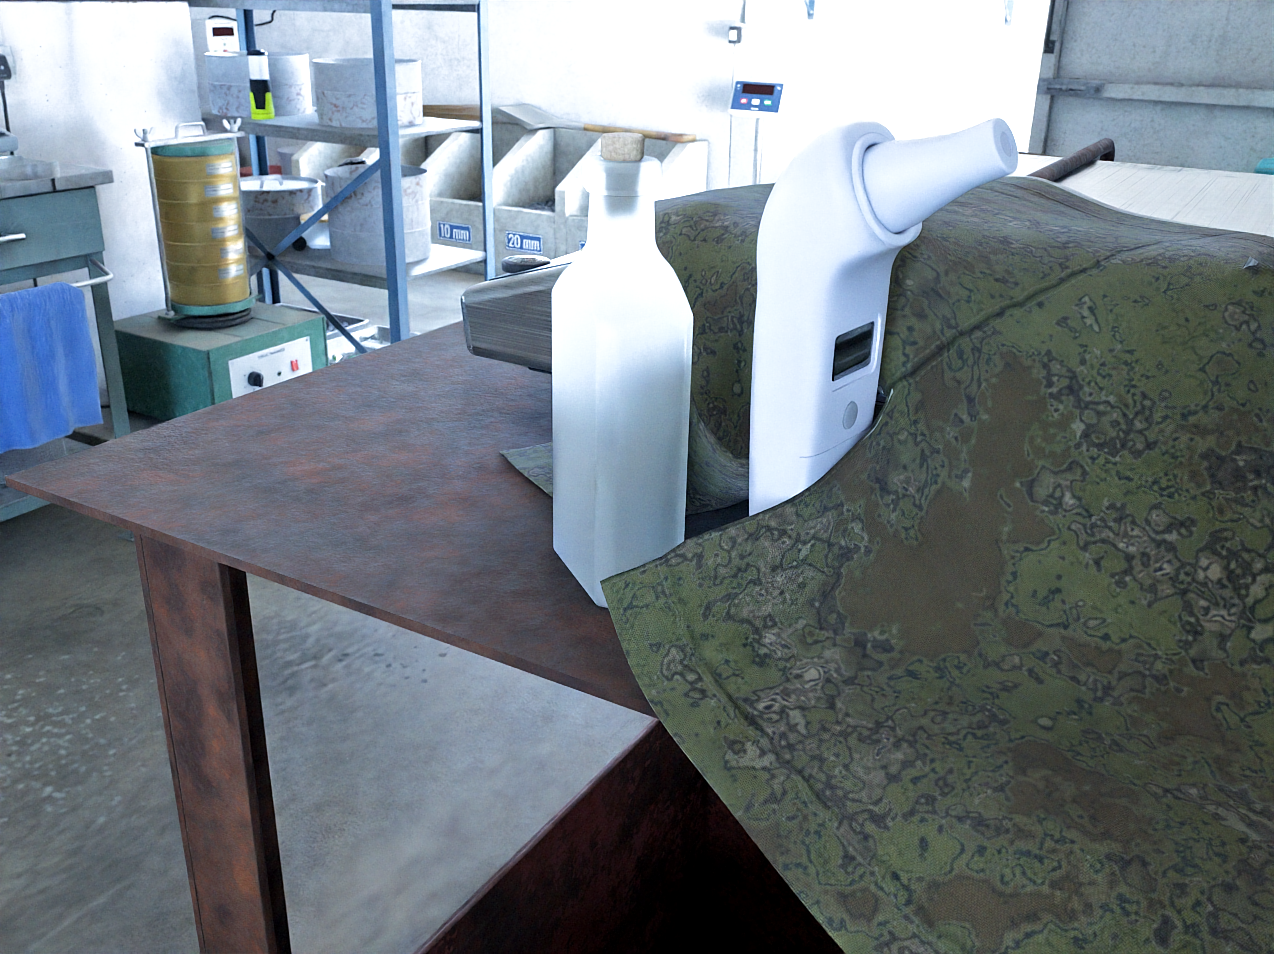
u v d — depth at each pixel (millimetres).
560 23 5405
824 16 4772
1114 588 330
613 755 2046
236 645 467
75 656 2311
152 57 3268
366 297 4987
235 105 3512
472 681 2255
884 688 313
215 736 489
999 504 344
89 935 1639
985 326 354
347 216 3414
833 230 289
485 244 3640
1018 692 311
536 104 5611
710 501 394
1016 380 353
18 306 2328
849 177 286
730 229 424
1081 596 330
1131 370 351
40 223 2399
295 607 2508
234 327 3115
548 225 5134
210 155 2943
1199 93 2819
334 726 2110
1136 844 262
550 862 778
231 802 499
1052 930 256
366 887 1736
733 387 417
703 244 427
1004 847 267
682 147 5058
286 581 382
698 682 315
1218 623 318
